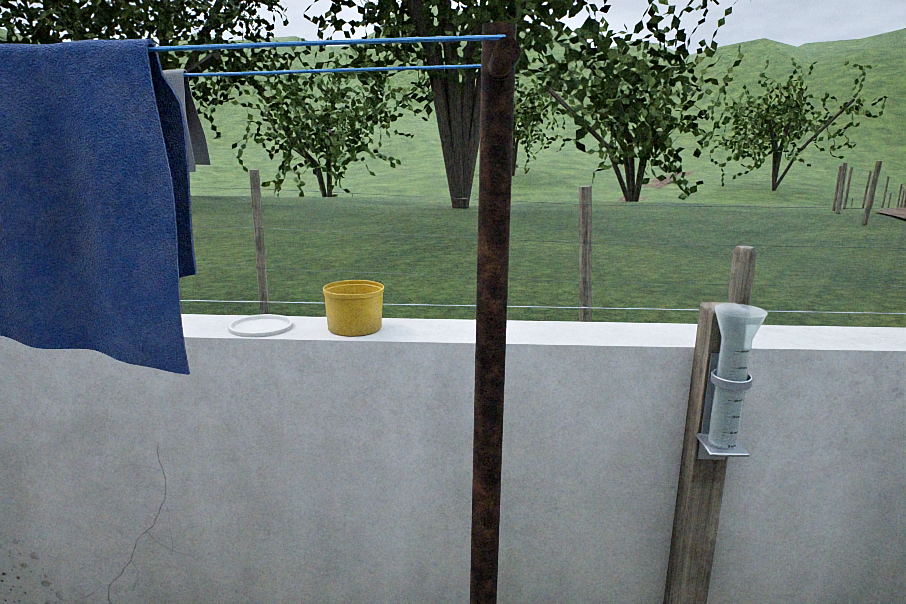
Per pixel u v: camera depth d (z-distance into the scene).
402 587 1.389
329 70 0.967
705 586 1.296
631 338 1.271
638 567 1.358
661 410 1.261
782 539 1.330
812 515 1.313
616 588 1.373
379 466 1.312
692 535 1.265
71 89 0.643
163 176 0.654
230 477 1.330
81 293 0.703
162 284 0.682
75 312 0.707
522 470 1.305
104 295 0.688
